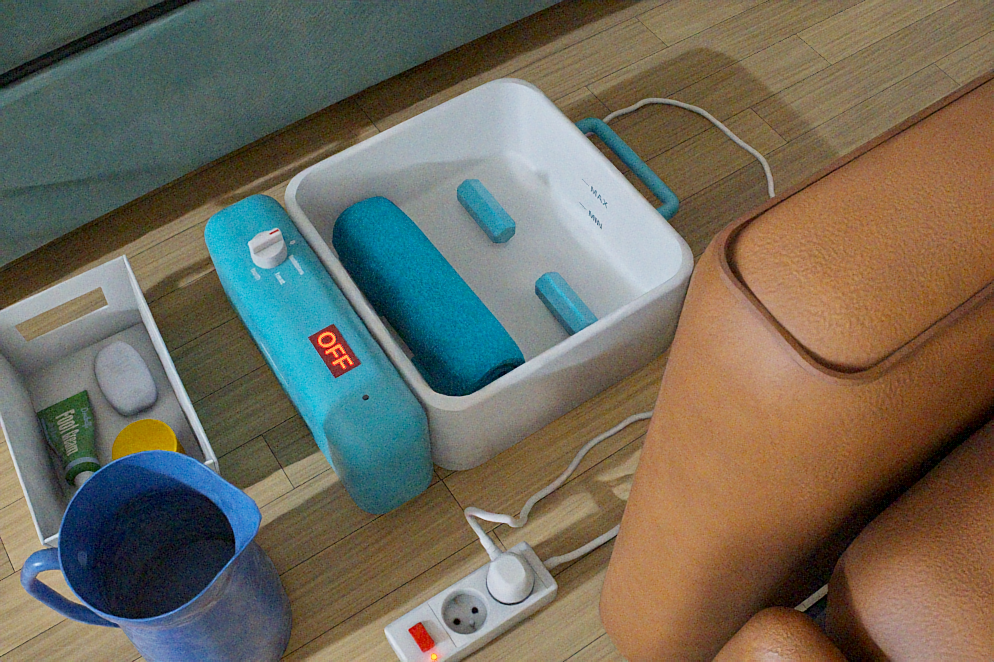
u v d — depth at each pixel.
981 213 0.410
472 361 0.945
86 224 1.153
